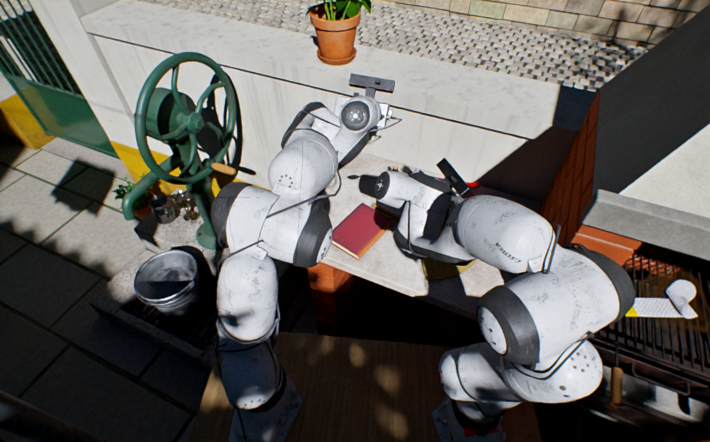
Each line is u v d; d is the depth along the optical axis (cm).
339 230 129.1
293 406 108.0
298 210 66.0
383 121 109.3
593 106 107.4
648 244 127.4
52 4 176.2
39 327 203.7
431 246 76.4
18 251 237.0
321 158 71.7
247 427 98.2
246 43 157.8
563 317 49.7
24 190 272.0
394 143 152.6
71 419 173.6
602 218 73.6
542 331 49.6
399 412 107.5
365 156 158.4
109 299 198.2
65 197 267.2
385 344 120.5
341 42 138.2
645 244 127.9
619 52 406.5
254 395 75.8
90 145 285.9
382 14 478.6
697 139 65.1
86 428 171.2
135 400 178.8
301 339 121.8
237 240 66.0
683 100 73.2
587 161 92.8
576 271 52.7
